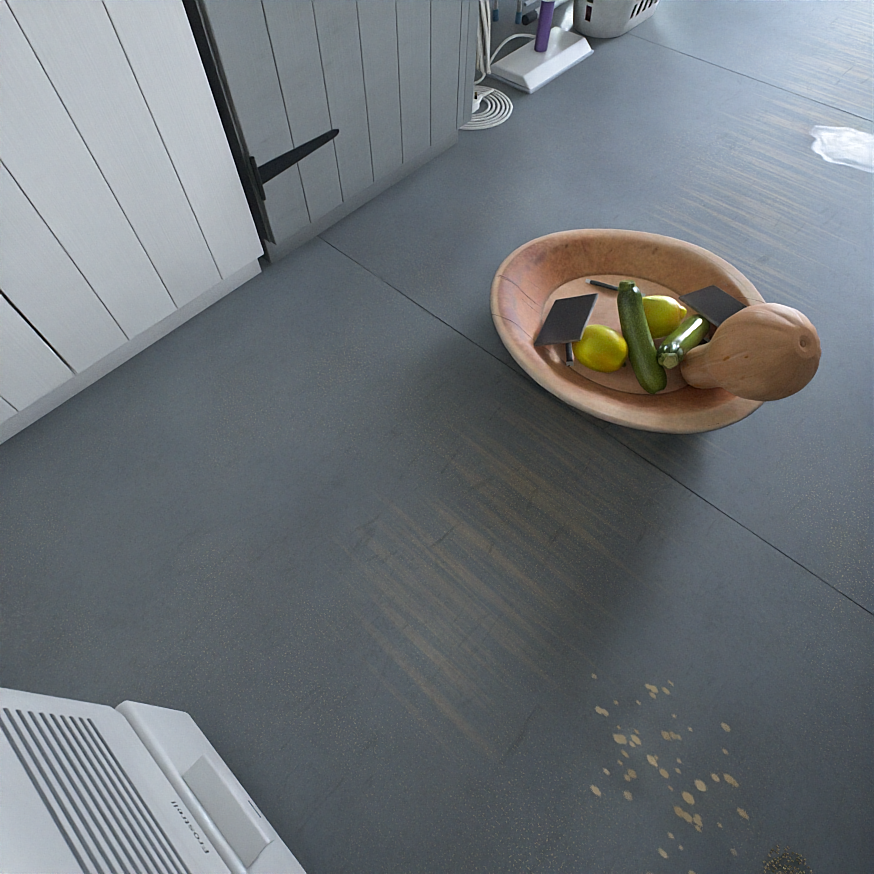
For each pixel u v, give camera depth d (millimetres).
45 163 708
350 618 780
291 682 738
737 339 762
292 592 801
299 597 797
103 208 796
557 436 929
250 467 909
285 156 972
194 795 514
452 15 1066
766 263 1135
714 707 714
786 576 800
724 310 950
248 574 816
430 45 1072
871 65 1532
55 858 294
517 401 968
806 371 748
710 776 675
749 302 964
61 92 676
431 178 1303
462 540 837
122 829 367
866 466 890
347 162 1091
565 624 771
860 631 760
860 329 1039
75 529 858
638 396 913
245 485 892
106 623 782
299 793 673
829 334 1034
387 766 686
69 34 649
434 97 1163
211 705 725
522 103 1465
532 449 917
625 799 664
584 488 879
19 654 763
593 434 930
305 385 994
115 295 890
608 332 898
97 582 813
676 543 829
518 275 1019
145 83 740
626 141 1366
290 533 848
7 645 769
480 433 935
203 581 811
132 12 682
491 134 1393
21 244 744
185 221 905
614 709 715
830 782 670
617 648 753
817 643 752
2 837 280
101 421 962
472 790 672
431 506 867
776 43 1606
